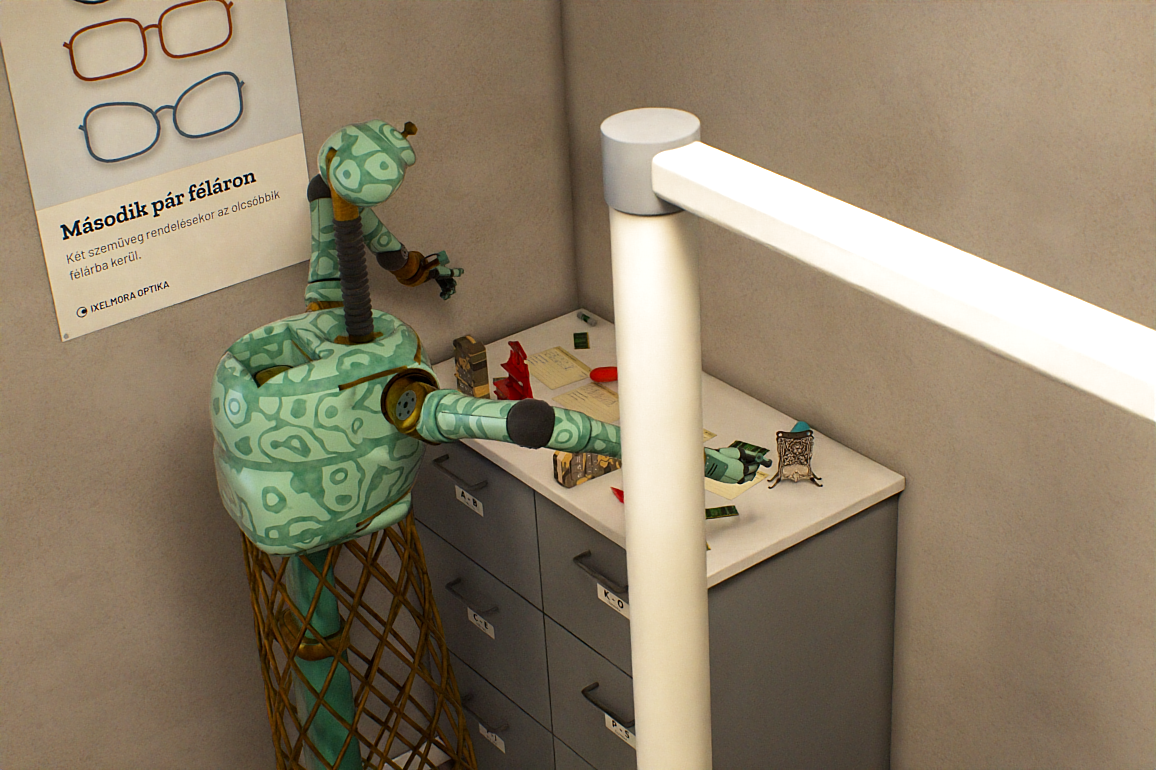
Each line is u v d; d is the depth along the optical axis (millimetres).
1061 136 2656
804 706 3255
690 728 2165
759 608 3082
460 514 3551
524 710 3613
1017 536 3002
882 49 2888
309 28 3228
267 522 2840
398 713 3098
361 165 2733
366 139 2752
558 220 3728
